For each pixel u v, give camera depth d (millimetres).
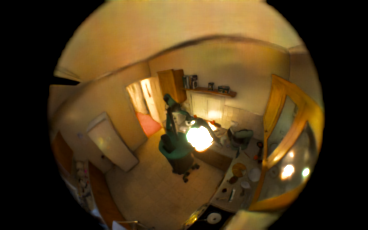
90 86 1086
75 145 782
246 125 1365
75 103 786
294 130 208
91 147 1283
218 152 1329
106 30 165
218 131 1692
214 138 1089
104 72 1219
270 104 780
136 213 803
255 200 253
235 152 1225
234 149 1244
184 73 1688
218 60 1135
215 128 1805
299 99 170
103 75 1296
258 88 945
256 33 377
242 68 966
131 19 207
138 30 390
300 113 161
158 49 1269
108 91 1559
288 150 219
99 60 527
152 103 3353
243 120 1367
